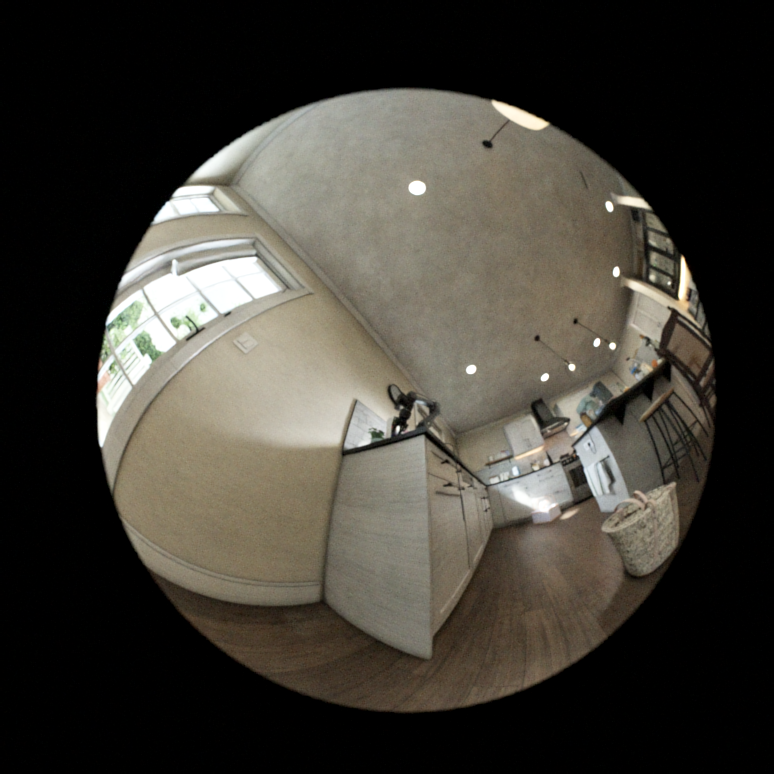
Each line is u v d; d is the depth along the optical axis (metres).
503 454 2.929
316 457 0.696
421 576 0.259
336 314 1.324
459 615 0.210
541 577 0.259
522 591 0.230
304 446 0.660
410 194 0.622
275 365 0.638
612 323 1.043
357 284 1.393
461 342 1.992
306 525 0.467
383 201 0.678
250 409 0.461
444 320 1.757
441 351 2.124
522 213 0.553
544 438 2.554
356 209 0.719
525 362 2.159
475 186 0.456
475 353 2.118
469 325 1.783
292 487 0.510
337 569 0.368
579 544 0.315
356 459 0.761
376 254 1.143
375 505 0.515
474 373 2.422
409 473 0.531
